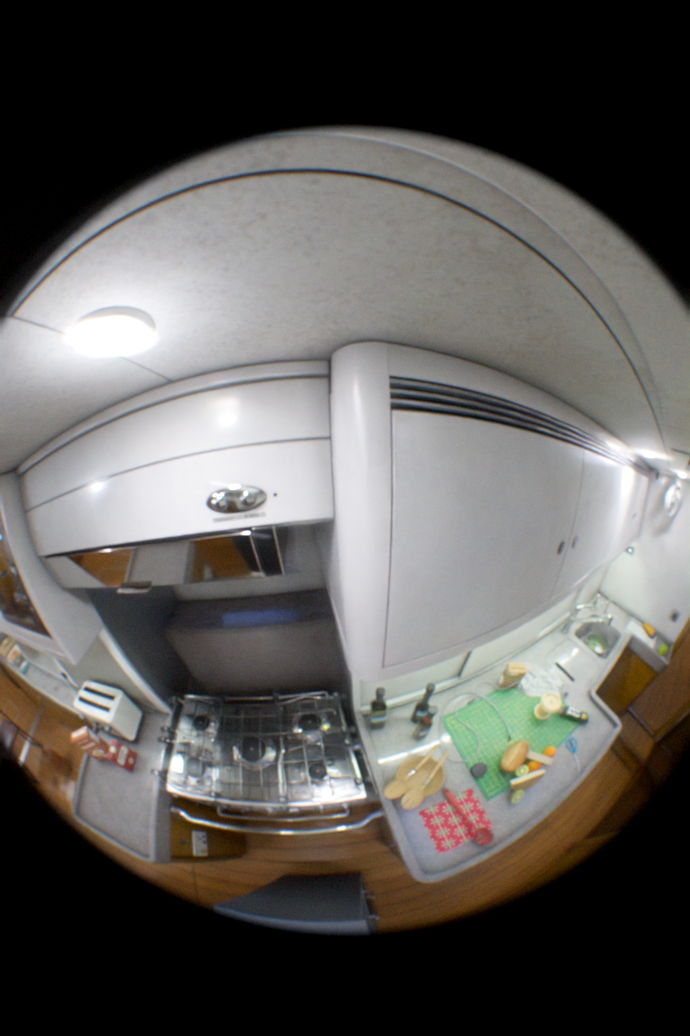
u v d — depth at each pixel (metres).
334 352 0.237
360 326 0.174
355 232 0.050
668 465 0.319
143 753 0.384
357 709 0.758
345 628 0.403
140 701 0.580
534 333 0.119
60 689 0.371
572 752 0.314
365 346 0.211
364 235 0.053
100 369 0.101
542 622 0.927
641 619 0.687
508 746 0.494
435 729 0.668
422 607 0.352
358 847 0.431
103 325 0.050
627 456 0.436
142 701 0.582
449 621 0.384
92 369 0.091
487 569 0.361
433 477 0.279
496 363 0.222
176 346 0.139
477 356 0.215
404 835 0.249
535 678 0.749
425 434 0.257
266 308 0.124
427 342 0.201
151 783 0.270
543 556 0.404
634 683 0.478
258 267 0.072
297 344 0.207
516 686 0.741
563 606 1.015
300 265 0.078
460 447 0.273
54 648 0.218
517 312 0.098
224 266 0.061
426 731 0.590
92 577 0.297
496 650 0.859
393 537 0.295
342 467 0.284
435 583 0.340
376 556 0.303
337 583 0.436
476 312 0.119
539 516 0.357
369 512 0.283
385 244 0.060
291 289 0.104
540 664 0.826
